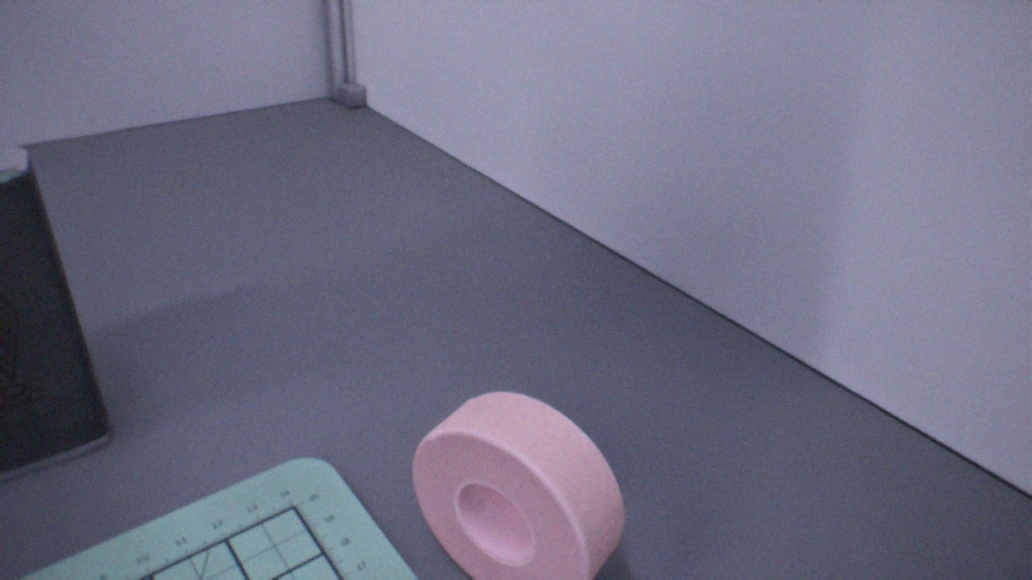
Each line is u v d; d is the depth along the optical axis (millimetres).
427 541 275
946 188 302
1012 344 299
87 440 300
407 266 442
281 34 644
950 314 315
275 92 664
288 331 381
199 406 330
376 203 512
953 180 299
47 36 542
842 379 365
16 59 537
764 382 365
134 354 359
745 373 371
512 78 502
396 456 310
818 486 308
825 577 271
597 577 265
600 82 438
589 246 475
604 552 231
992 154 285
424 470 251
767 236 376
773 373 372
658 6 389
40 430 287
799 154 349
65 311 273
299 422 325
